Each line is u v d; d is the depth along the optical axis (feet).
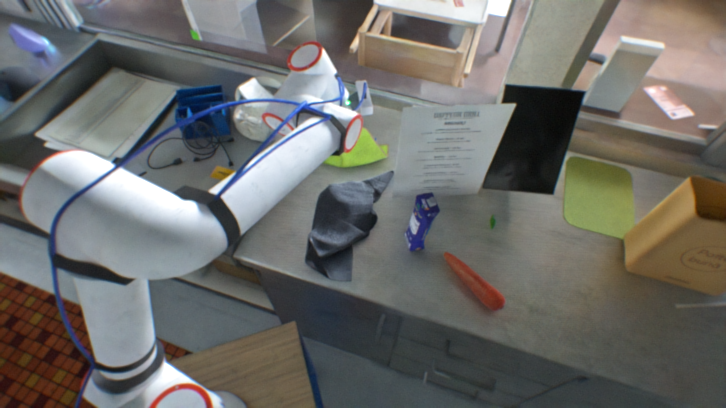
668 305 2.749
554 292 2.791
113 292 1.894
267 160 2.020
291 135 2.093
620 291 2.801
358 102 3.052
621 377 2.485
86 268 1.719
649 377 2.487
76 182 1.620
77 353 4.969
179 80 4.154
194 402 2.304
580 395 3.163
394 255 2.937
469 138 2.687
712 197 2.512
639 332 2.643
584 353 2.563
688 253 2.533
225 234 1.715
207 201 1.687
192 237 1.603
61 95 3.854
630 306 2.741
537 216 3.142
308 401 2.936
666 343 2.605
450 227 3.077
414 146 2.721
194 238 1.607
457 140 2.696
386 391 4.779
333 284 2.805
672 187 3.318
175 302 5.361
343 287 2.794
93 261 1.715
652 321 2.685
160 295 5.414
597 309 2.727
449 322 2.665
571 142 3.617
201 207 1.682
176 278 5.030
